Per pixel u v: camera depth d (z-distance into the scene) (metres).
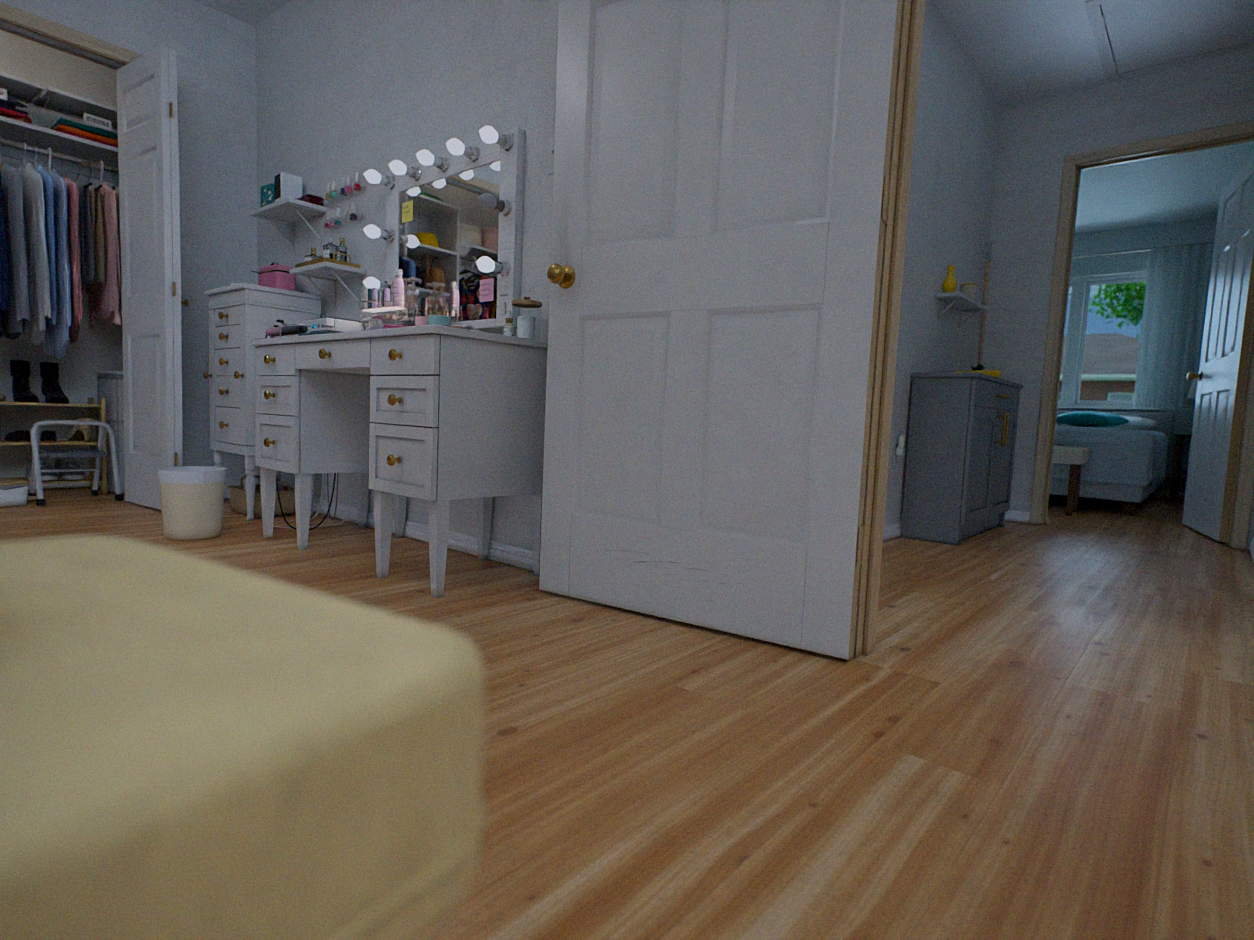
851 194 1.497
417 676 0.239
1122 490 4.657
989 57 3.534
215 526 2.623
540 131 2.217
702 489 1.730
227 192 3.524
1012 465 3.823
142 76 3.036
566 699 1.293
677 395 1.748
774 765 1.082
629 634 1.688
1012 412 3.712
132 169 3.141
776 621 1.631
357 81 2.937
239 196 3.567
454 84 2.502
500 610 1.841
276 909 0.191
